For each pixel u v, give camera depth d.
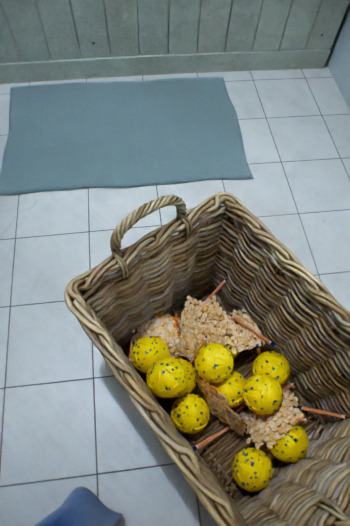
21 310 0.931
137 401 0.541
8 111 1.246
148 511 0.748
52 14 1.128
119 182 1.116
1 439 0.797
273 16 1.221
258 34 1.270
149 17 1.175
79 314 0.593
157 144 1.193
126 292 0.712
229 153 1.187
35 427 0.811
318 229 1.076
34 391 0.845
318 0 1.190
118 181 1.118
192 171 1.148
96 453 0.793
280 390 0.739
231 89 1.338
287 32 1.276
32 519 0.733
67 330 0.913
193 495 0.764
